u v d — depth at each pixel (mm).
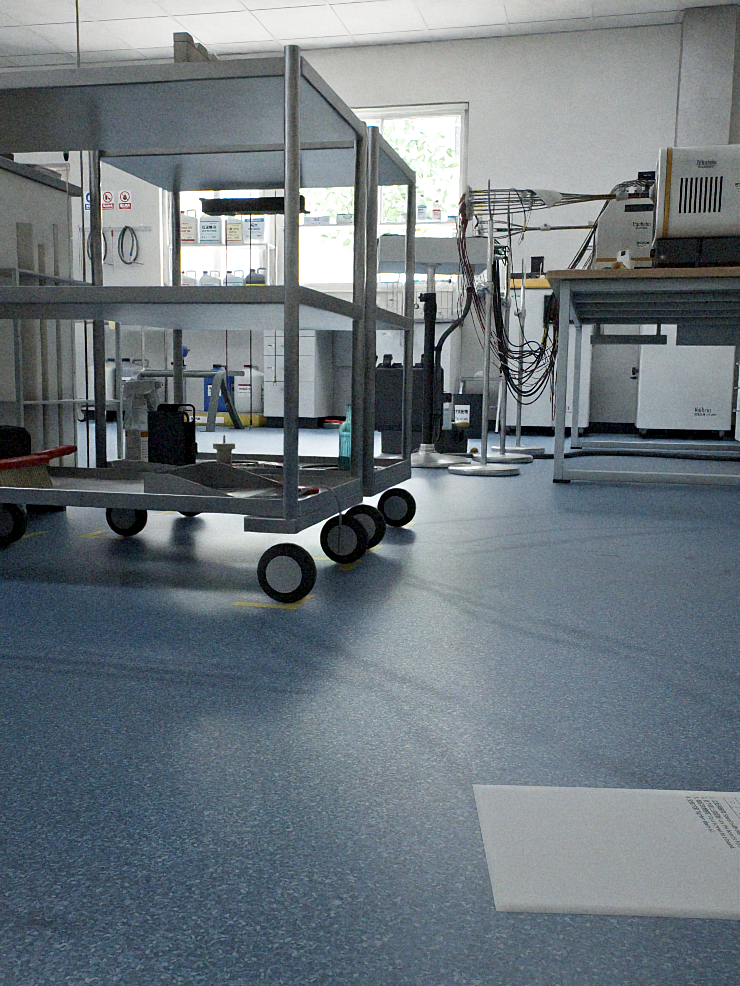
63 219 2579
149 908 666
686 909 676
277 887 694
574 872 722
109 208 8288
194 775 887
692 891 700
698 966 611
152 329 8324
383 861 734
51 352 2546
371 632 1403
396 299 7301
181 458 1895
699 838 781
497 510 2794
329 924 649
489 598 1639
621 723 1042
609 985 590
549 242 7485
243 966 602
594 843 768
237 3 6840
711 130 6861
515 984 588
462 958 613
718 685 1182
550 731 1014
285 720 1034
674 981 595
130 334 8376
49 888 691
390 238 4191
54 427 2574
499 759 936
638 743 985
